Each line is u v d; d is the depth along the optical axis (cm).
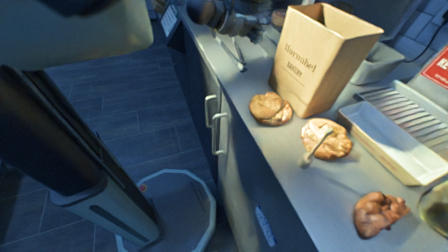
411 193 34.1
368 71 50.6
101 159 47.6
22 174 130.3
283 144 39.7
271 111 42.3
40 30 16.9
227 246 109.3
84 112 170.6
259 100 44.3
